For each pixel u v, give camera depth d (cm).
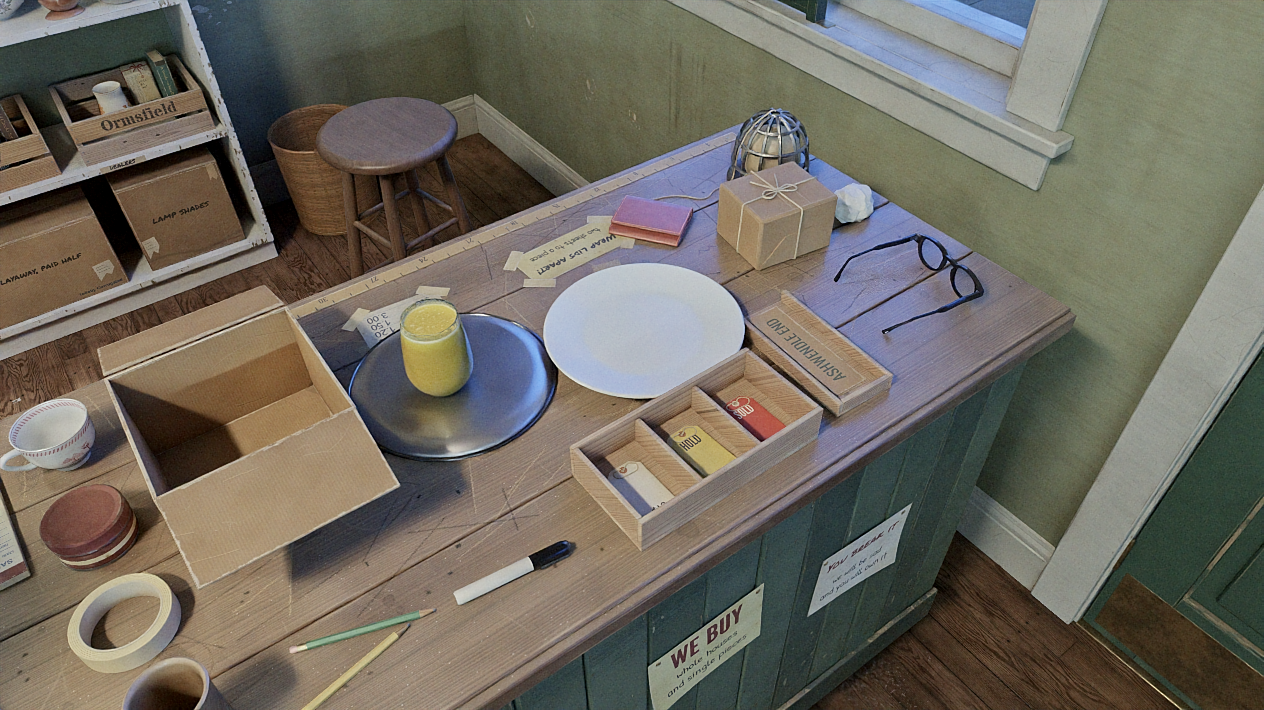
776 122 133.2
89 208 242.5
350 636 85.0
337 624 86.4
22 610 88.0
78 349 251.7
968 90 151.3
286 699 81.0
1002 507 189.3
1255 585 149.6
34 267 239.0
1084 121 137.8
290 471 84.5
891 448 105.3
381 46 295.6
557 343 112.2
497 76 305.4
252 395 105.0
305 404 107.2
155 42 254.8
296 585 89.6
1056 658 180.4
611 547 92.3
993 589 192.0
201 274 269.9
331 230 288.3
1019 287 121.9
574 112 271.2
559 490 97.8
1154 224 135.5
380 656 83.9
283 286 270.9
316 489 84.2
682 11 207.5
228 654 84.3
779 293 121.7
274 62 277.8
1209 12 117.1
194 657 84.1
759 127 133.8
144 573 88.0
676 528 93.6
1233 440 141.2
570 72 262.8
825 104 182.1
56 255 240.7
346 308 120.7
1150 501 156.1
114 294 254.6
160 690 75.3
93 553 89.7
